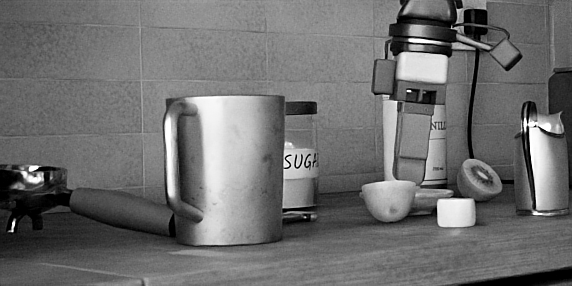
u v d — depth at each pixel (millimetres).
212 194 933
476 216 1177
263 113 940
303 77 1641
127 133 1456
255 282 803
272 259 834
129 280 740
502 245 970
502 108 1915
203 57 1532
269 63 1603
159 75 1487
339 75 1685
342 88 1689
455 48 1832
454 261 932
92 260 856
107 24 1439
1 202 1023
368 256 872
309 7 1650
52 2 1391
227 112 928
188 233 946
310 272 835
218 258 849
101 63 1433
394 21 1758
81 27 1416
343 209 1324
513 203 1355
